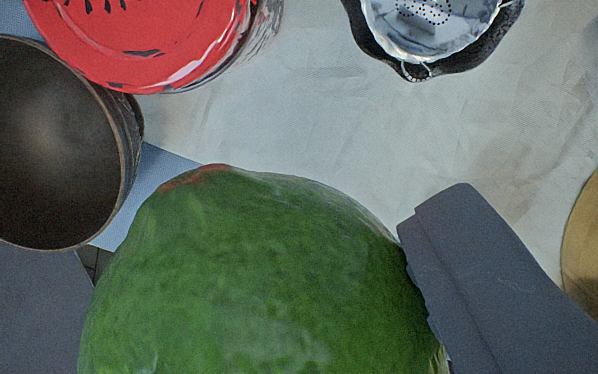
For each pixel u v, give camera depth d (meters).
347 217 0.054
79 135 0.276
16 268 0.876
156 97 0.287
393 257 0.054
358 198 0.300
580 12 0.252
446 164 0.288
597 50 0.258
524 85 0.268
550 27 0.256
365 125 0.284
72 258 1.045
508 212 0.295
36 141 0.275
